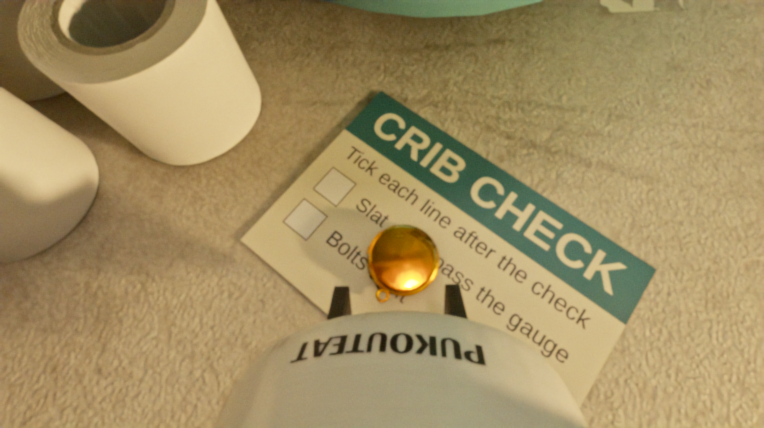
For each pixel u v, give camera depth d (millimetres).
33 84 158
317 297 135
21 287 138
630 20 176
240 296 136
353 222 144
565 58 169
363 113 160
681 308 132
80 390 126
